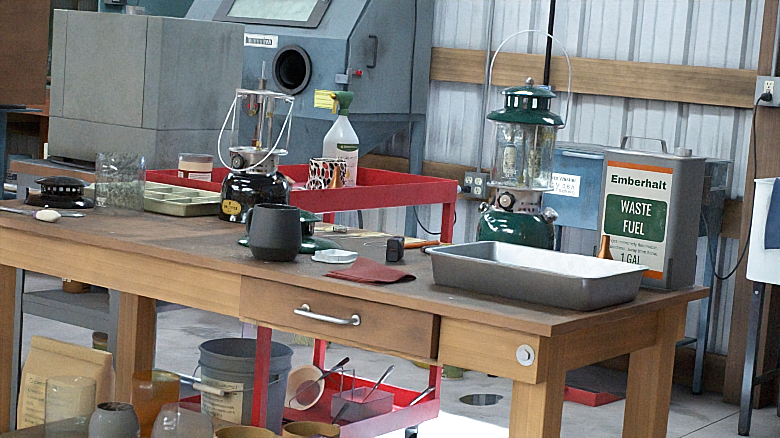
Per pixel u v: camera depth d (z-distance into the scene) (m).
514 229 2.692
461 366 2.322
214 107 4.072
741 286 5.157
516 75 5.812
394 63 5.801
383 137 5.993
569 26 5.703
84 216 3.003
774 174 5.063
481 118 5.888
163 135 3.918
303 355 5.468
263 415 3.377
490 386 5.191
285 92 5.714
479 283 2.411
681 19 5.424
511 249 2.615
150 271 2.722
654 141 5.516
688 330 5.476
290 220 2.574
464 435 4.501
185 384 4.395
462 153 6.029
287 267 2.535
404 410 3.872
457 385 5.168
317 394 4.074
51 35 7.118
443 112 6.073
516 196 2.715
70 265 2.851
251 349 3.755
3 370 3.106
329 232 3.044
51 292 4.139
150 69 3.896
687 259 2.627
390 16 5.736
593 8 5.637
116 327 3.876
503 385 5.223
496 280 2.390
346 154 4.025
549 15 5.658
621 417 4.883
